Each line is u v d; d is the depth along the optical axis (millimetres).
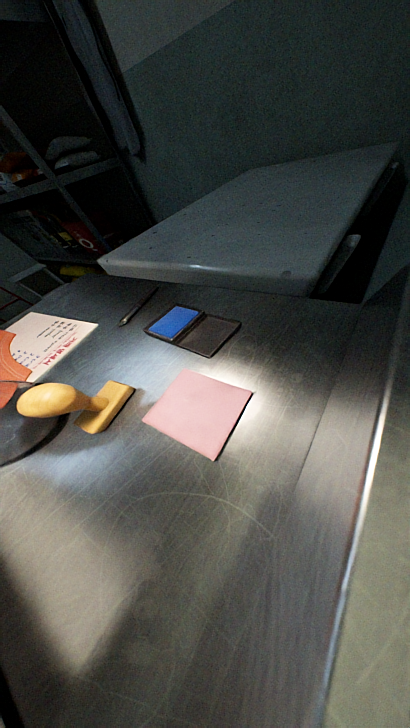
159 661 78
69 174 750
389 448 65
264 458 116
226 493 109
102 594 94
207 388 145
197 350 182
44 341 251
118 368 192
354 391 100
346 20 410
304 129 576
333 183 391
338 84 484
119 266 381
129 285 309
